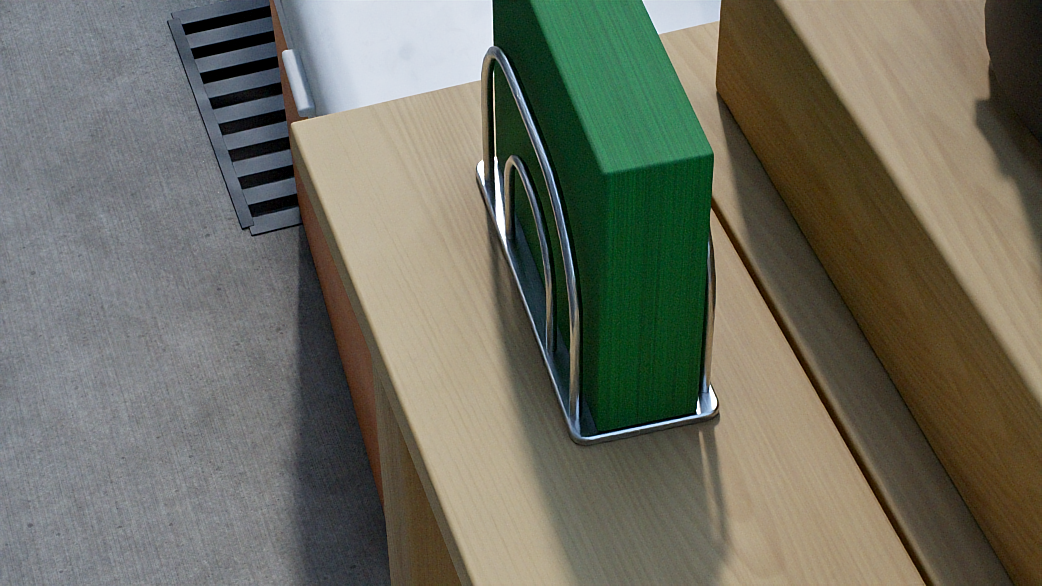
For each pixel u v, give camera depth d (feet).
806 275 2.822
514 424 2.659
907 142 2.576
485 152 2.887
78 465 5.938
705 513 2.566
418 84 5.172
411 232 2.880
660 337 2.539
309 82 5.357
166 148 6.775
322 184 2.942
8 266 6.441
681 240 2.436
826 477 2.600
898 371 2.663
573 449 2.632
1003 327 2.379
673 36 3.140
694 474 2.605
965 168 2.546
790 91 2.784
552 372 2.697
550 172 2.514
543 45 2.506
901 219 2.544
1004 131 2.588
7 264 6.447
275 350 6.211
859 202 2.653
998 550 2.505
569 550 2.532
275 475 5.909
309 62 5.303
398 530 3.410
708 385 2.666
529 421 2.662
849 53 2.684
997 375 2.394
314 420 6.037
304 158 2.979
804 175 2.808
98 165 6.727
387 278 2.824
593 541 2.540
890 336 2.661
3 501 5.857
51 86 6.972
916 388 2.622
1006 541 2.478
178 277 6.406
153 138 6.806
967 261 2.446
